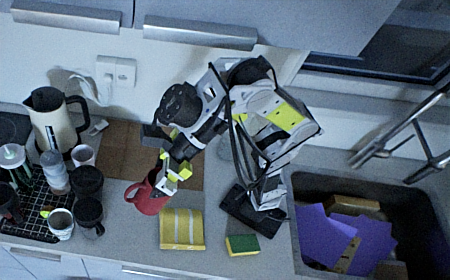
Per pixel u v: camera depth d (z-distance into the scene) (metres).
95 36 0.871
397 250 1.109
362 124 0.999
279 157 0.598
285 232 0.936
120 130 1.118
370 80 0.938
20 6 0.488
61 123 0.922
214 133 0.508
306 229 1.065
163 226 0.910
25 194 0.972
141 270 0.906
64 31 0.873
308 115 0.587
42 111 0.863
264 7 0.451
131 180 1.010
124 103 1.084
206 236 0.921
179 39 0.487
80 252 0.884
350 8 0.434
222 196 0.995
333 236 1.011
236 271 0.870
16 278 1.489
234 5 0.455
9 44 0.941
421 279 1.002
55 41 0.906
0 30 0.903
